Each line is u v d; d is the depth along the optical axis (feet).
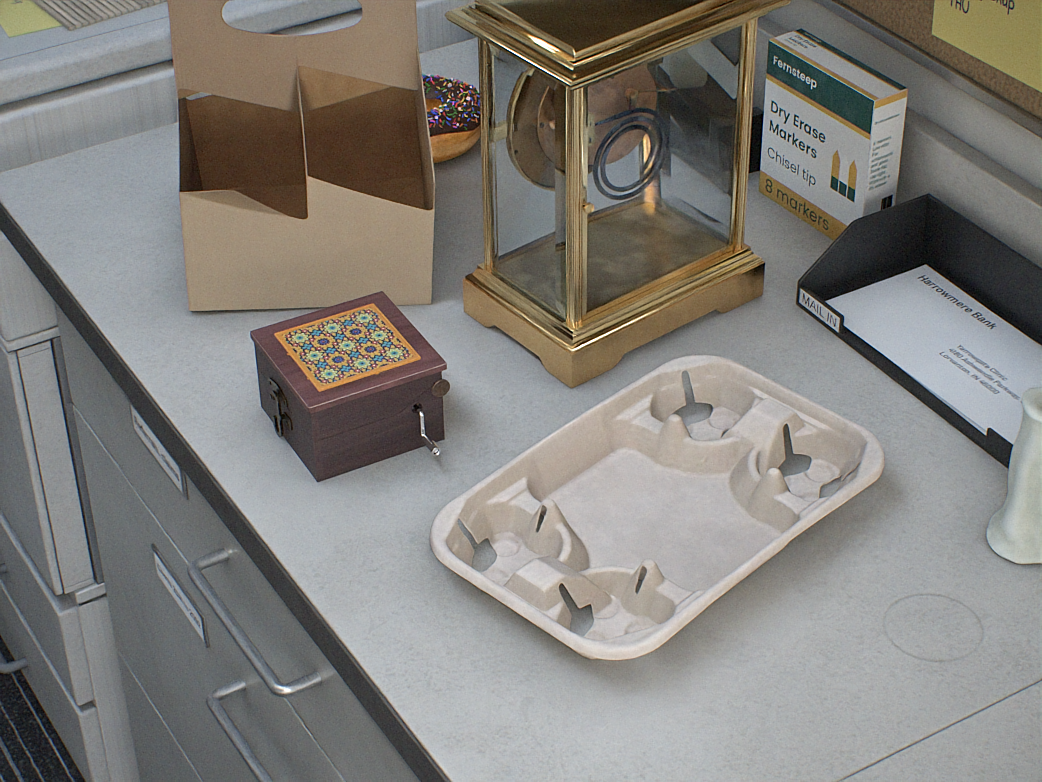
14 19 6.080
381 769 4.634
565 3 4.584
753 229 5.447
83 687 7.164
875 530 4.449
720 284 5.057
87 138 6.040
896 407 4.806
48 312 6.280
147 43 6.000
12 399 6.436
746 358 4.972
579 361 4.847
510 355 4.994
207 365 4.976
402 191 5.599
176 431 4.768
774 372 4.924
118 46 5.960
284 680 5.102
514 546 4.413
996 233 5.068
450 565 4.227
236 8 6.127
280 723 5.268
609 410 4.636
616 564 4.348
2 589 7.783
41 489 6.622
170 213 5.548
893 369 4.906
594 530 4.438
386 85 5.134
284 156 5.581
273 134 5.536
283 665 5.066
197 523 5.345
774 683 4.076
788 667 4.112
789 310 5.137
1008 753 3.916
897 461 4.642
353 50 5.069
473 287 5.060
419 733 3.977
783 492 4.436
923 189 5.265
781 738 3.955
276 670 5.137
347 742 4.799
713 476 4.582
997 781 3.859
